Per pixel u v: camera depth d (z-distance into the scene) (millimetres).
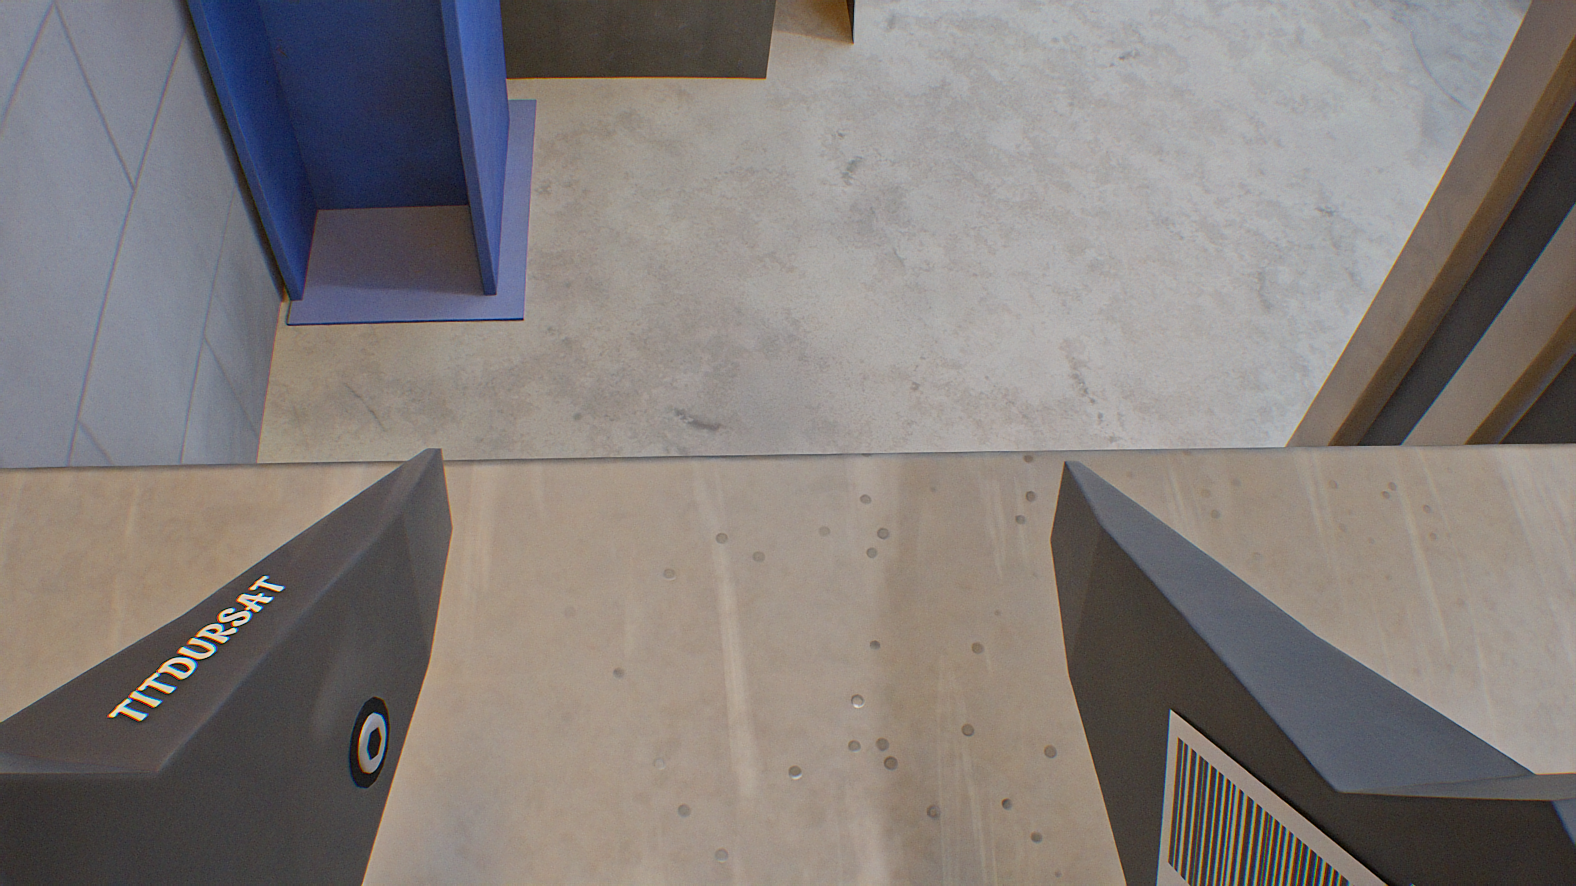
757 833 198
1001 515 231
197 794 76
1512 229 595
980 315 1366
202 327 1017
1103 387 1340
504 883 190
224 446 1082
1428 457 249
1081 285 1403
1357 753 78
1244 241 1469
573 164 1404
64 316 728
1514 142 561
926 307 1363
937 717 211
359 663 102
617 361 1287
